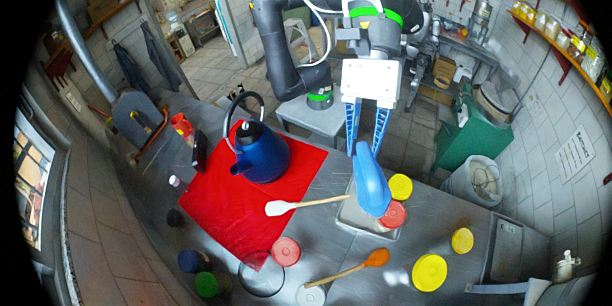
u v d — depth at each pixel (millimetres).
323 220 520
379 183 275
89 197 234
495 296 283
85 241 128
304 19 3273
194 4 3230
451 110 1220
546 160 466
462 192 955
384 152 1655
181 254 374
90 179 290
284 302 393
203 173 637
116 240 241
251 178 531
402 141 1707
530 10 330
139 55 1110
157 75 1424
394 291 385
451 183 1119
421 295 363
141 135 711
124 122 586
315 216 529
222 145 705
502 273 306
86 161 319
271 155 508
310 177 599
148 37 1020
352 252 462
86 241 131
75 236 105
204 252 473
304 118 959
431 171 1495
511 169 815
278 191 579
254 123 488
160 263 344
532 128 631
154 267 302
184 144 735
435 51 1268
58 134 177
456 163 1257
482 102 876
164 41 1308
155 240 417
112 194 389
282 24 559
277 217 533
